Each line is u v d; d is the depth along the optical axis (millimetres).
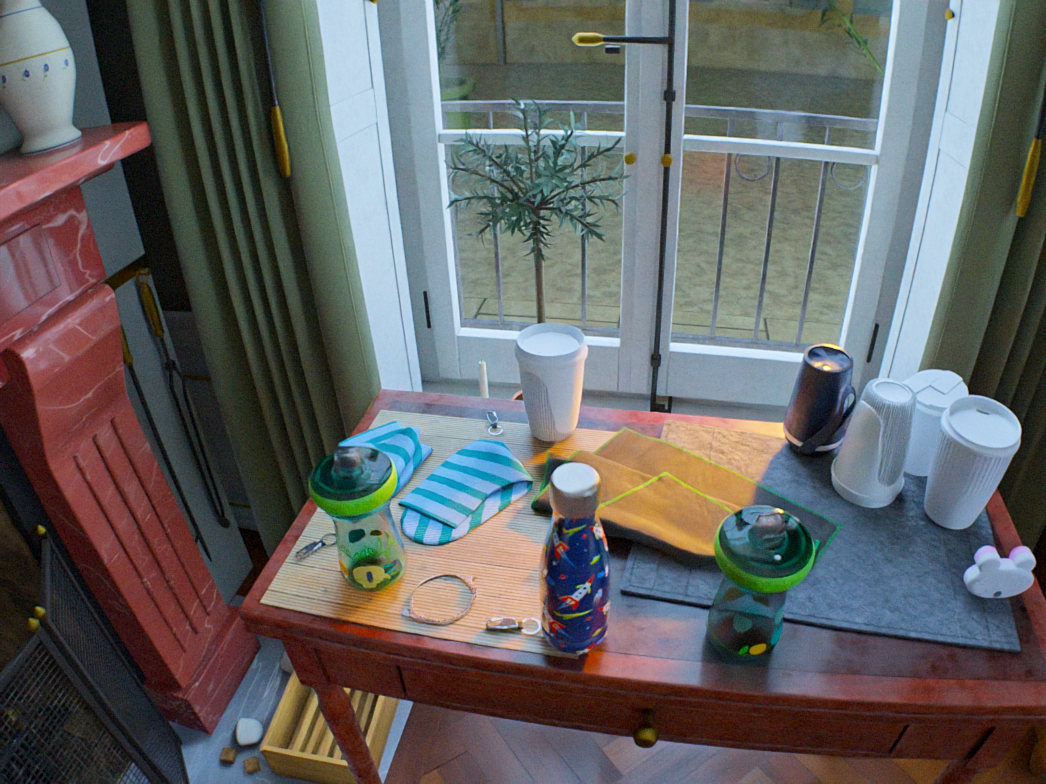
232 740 1317
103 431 1066
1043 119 802
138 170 1322
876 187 1336
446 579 717
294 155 1080
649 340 1630
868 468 750
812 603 665
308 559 742
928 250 1201
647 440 900
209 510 1539
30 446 932
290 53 998
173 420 1391
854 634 633
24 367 838
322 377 1385
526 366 835
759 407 1737
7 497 941
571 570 565
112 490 1086
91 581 1111
